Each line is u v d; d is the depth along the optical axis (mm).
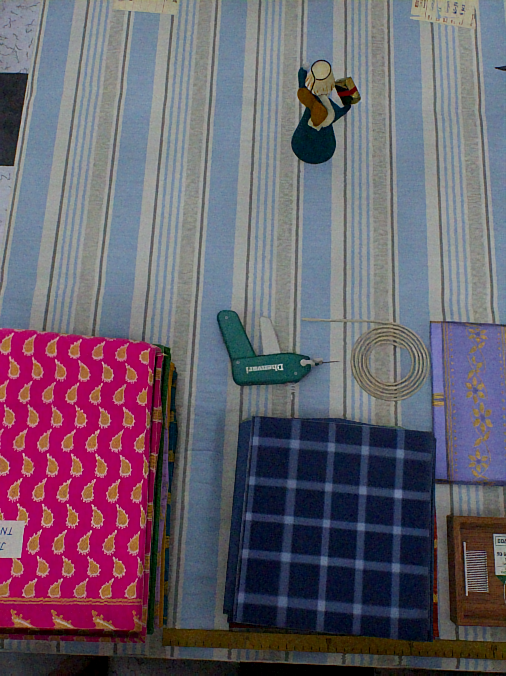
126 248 875
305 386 827
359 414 817
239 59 959
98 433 651
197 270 868
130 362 669
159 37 968
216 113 934
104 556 620
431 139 926
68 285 863
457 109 944
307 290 865
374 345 837
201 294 861
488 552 765
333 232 885
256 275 867
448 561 767
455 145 924
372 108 943
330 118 820
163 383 708
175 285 865
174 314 853
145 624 618
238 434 769
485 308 861
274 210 894
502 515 785
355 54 964
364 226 888
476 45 972
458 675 1150
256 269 869
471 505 788
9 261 868
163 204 895
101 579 614
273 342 821
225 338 818
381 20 983
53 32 969
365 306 858
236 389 824
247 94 947
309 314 853
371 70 957
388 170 914
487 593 752
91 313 850
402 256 880
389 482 742
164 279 867
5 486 636
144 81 948
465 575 753
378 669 1151
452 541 755
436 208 896
